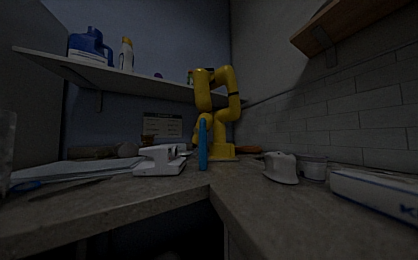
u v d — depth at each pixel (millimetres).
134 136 657
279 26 601
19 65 354
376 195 131
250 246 104
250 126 818
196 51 901
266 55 686
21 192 195
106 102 602
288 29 554
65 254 488
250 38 828
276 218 126
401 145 274
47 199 172
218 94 682
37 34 400
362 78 332
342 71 373
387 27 293
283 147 575
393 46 285
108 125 601
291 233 106
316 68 446
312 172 223
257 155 547
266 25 685
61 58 361
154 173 267
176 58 813
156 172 268
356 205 147
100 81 504
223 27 1067
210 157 456
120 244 597
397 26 279
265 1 692
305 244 95
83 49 446
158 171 268
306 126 476
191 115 846
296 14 517
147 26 727
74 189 202
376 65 308
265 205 151
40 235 118
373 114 314
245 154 582
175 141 775
